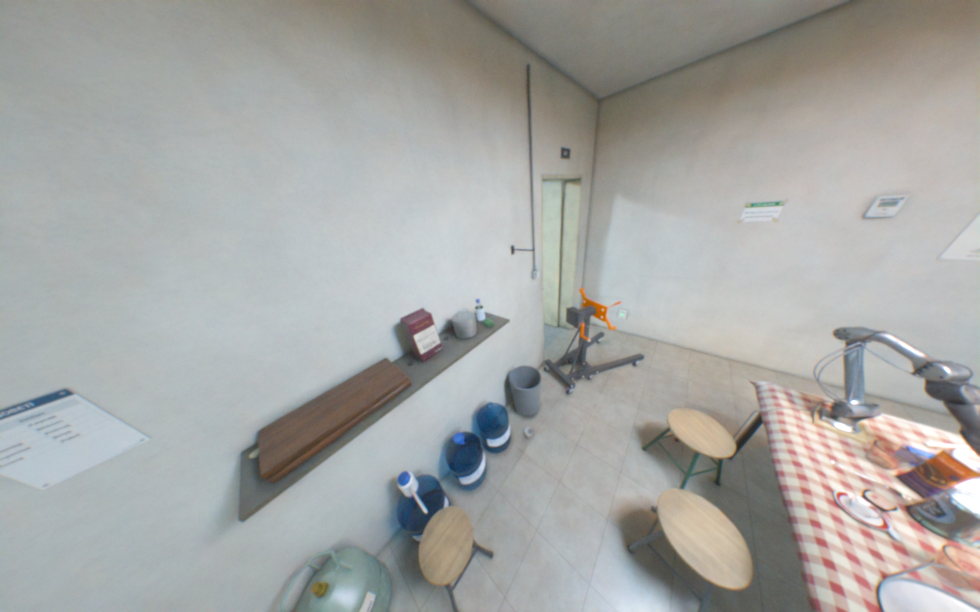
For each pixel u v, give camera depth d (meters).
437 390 1.344
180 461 0.616
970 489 0.696
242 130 0.561
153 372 0.547
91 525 0.531
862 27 1.217
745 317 2.082
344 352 0.879
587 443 1.713
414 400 1.222
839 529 0.700
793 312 1.865
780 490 0.840
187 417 0.606
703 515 0.967
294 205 0.668
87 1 0.398
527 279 1.860
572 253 2.616
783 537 1.160
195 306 0.571
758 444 1.565
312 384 0.820
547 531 1.290
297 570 0.946
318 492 0.935
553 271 2.859
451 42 0.908
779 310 1.914
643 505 1.343
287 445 0.652
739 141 1.656
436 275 1.132
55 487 0.485
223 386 0.645
